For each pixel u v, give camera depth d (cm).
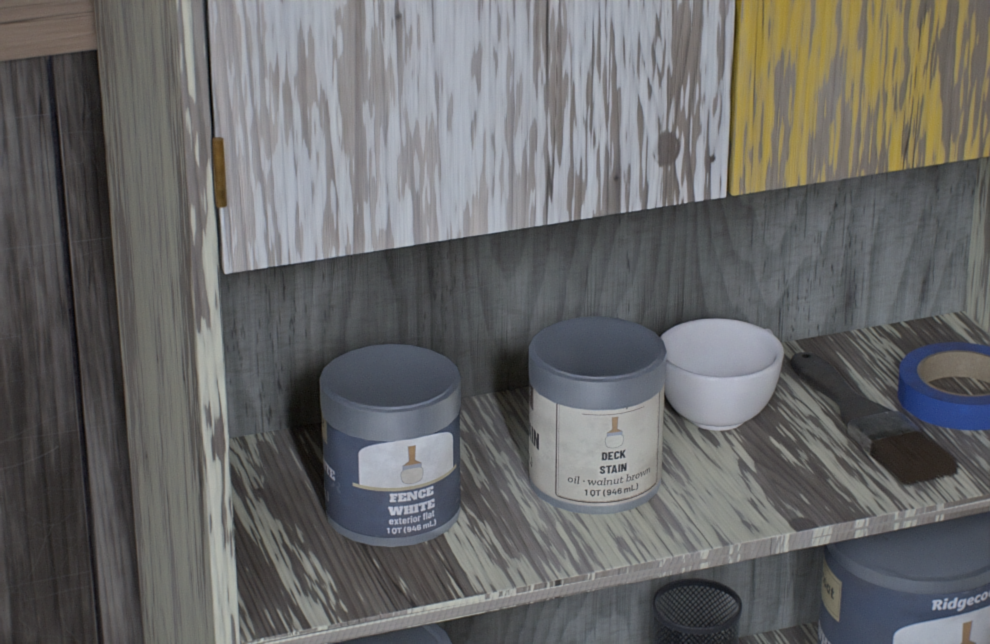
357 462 199.4
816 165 189.6
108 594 225.6
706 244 225.2
